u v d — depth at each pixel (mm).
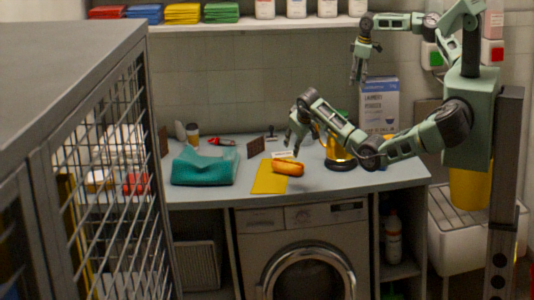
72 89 565
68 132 544
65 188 852
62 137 523
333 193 1864
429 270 2852
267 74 2298
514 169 1645
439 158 2744
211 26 1924
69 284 495
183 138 2081
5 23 878
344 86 2472
